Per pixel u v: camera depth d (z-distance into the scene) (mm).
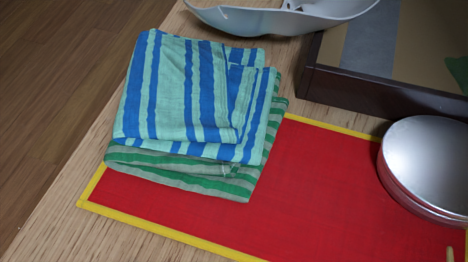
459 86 412
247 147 373
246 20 405
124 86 413
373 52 437
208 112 395
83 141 401
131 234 348
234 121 396
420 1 488
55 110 1486
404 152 366
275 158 389
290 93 439
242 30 429
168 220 352
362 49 440
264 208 359
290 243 342
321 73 407
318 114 424
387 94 402
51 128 1440
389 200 365
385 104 409
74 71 1596
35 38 1697
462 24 466
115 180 373
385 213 358
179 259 336
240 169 374
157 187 370
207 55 447
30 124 1449
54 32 1719
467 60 431
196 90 410
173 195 365
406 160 361
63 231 349
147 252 339
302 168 383
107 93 1535
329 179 377
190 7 436
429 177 352
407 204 354
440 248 341
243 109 405
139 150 375
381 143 376
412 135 378
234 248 339
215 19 421
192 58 440
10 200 1282
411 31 458
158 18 1779
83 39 1698
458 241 345
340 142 400
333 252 338
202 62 436
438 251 340
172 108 396
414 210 353
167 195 365
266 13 380
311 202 363
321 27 401
